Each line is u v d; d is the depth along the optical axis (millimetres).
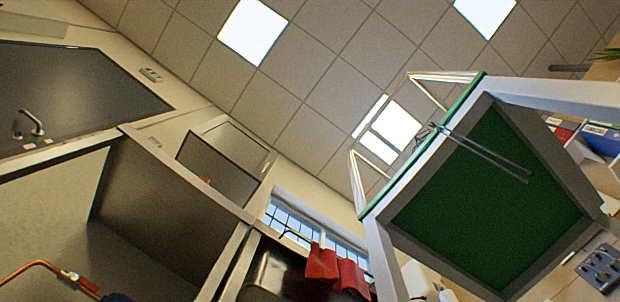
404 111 2525
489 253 798
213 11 2253
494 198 731
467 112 605
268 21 2288
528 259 811
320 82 2458
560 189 722
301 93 2490
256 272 656
